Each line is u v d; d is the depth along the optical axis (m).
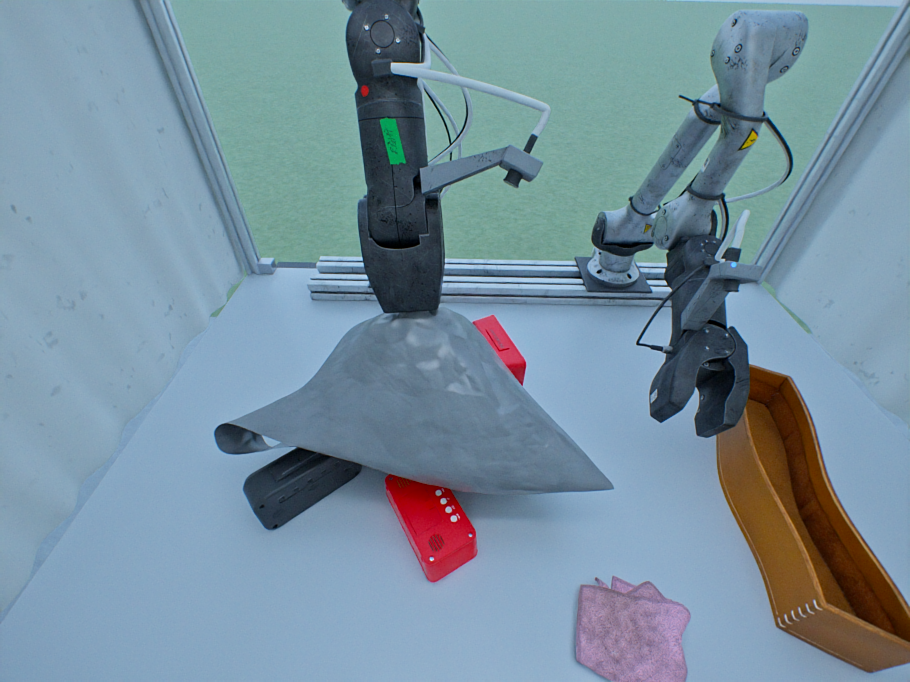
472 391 0.446
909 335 0.646
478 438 0.439
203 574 0.471
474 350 0.470
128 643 0.422
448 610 0.450
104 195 0.572
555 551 0.498
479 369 0.457
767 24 0.441
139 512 0.522
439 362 0.449
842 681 0.411
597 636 0.422
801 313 0.843
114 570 0.472
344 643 0.426
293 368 0.714
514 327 0.808
